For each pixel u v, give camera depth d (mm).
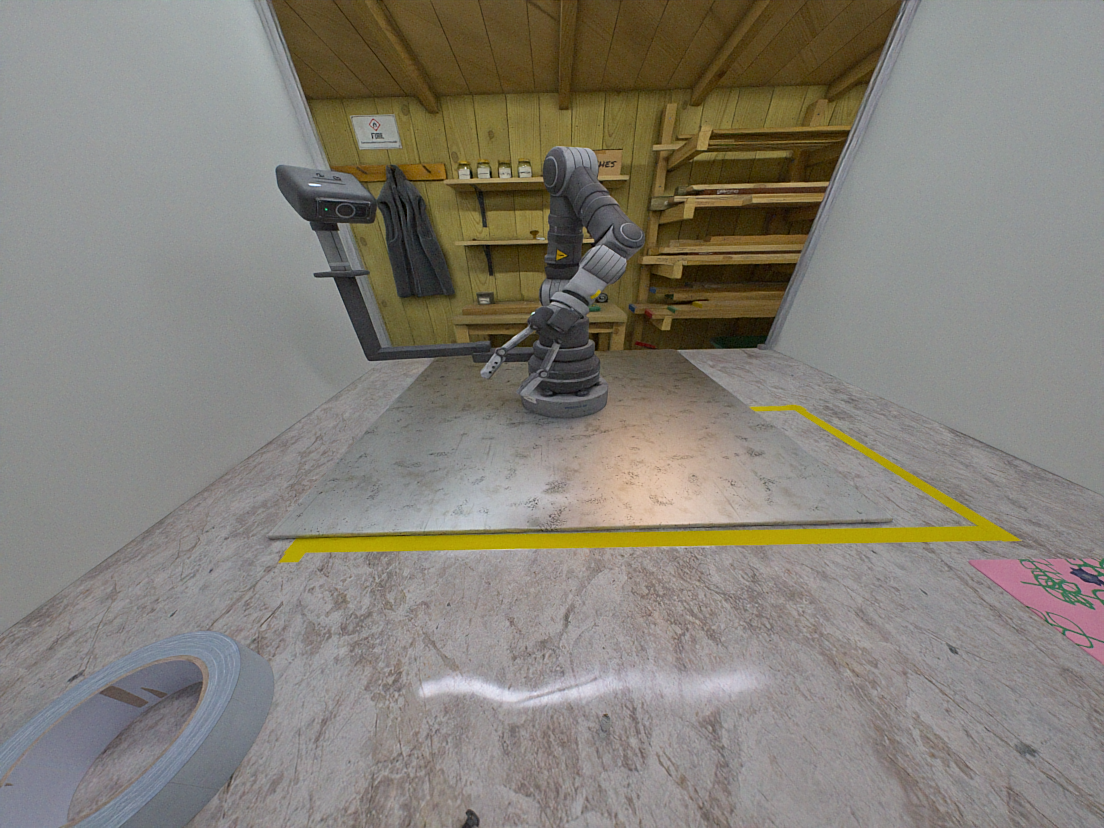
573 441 512
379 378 800
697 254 1655
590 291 347
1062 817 177
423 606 287
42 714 192
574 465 456
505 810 182
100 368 339
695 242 1734
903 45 589
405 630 269
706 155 1603
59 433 309
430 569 320
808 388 699
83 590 307
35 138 301
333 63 1256
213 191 464
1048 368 433
